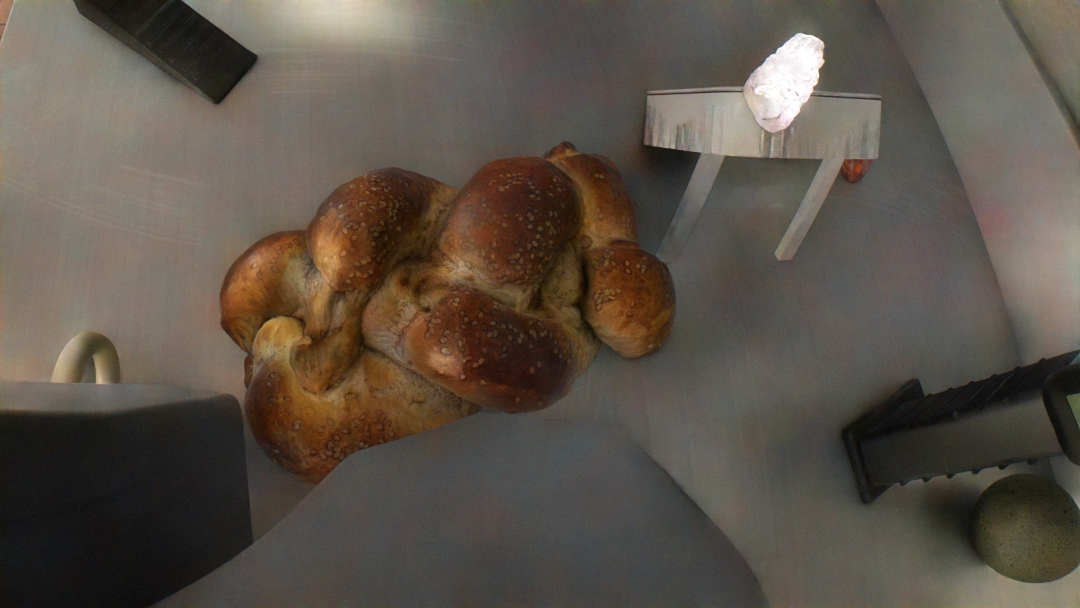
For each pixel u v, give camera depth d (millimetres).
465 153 333
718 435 215
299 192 326
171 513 53
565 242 242
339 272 241
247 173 335
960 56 277
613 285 223
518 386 200
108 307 290
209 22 387
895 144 293
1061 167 180
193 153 344
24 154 348
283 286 257
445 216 266
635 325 214
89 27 406
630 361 249
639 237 290
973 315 207
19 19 414
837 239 265
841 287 246
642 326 213
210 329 282
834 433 197
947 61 290
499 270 229
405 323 231
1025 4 225
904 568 134
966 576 116
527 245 230
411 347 219
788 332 239
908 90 316
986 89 250
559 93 351
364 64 375
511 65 366
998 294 208
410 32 387
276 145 345
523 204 241
